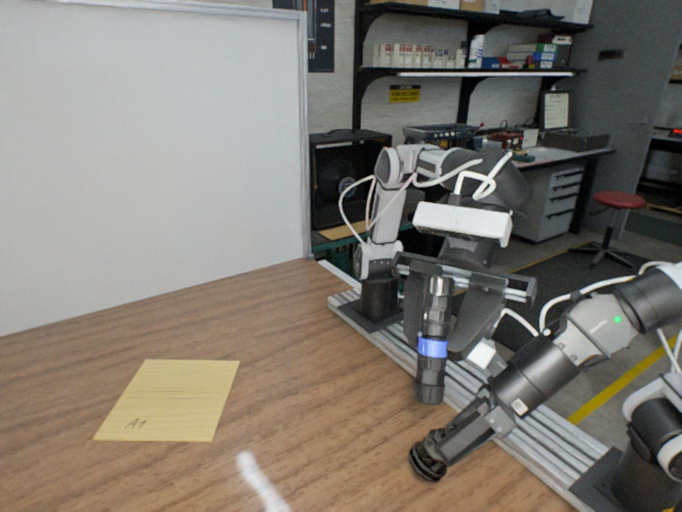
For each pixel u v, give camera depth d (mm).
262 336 971
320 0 2517
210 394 795
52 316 1004
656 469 520
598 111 3772
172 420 737
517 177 487
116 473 645
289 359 897
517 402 462
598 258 3322
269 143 1167
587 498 579
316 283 1206
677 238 3908
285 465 662
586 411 1940
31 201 903
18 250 919
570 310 455
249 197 1188
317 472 651
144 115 969
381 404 783
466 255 433
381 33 2829
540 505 608
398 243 927
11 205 885
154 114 980
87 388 810
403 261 489
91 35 864
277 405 777
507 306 2765
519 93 3845
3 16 781
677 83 4496
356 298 1074
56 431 716
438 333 402
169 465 659
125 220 1023
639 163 3555
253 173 1170
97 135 930
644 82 3414
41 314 989
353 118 2905
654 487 528
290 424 737
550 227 3705
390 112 3098
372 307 970
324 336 974
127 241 1042
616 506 569
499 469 661
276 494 617
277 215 1260
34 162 882
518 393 462
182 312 1058
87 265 1009
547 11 3217
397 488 629
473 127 2915
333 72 2727
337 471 653
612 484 587
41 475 640
